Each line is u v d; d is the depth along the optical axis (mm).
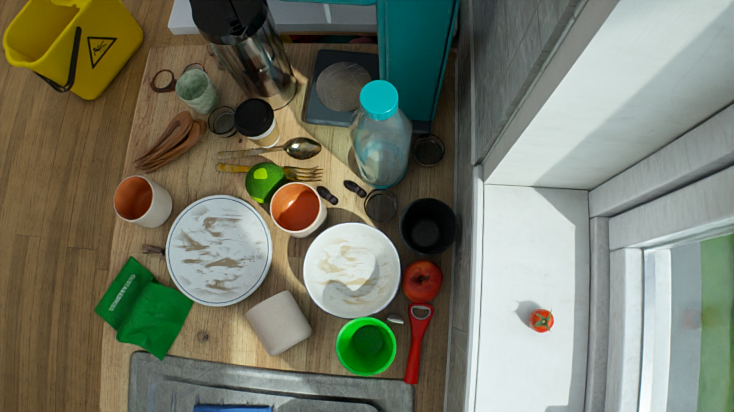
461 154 745
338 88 816
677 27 220
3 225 1767
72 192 1780
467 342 561
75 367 1626
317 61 830
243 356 748
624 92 307
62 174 1800
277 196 735
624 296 489
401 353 739
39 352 1643
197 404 735
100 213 1754
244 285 755
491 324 549
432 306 746
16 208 1781
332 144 818
